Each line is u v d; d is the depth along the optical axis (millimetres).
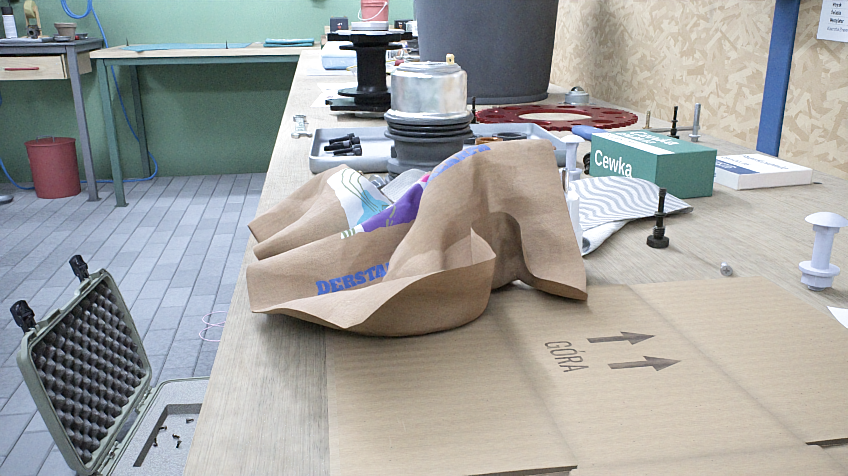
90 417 1642
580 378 340
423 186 467
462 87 703
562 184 470
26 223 3747
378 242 435
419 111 692
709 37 1008
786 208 645
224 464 291
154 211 3945
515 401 321
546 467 276
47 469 1744
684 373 344
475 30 1280
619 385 334
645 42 1204
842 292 458
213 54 3852
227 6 4494
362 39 1122
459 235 428
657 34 1160
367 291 324
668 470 273
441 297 364
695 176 674
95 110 4567
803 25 812
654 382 336
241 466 290
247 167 4814
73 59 3923
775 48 858
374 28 1147
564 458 281
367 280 435
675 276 487
